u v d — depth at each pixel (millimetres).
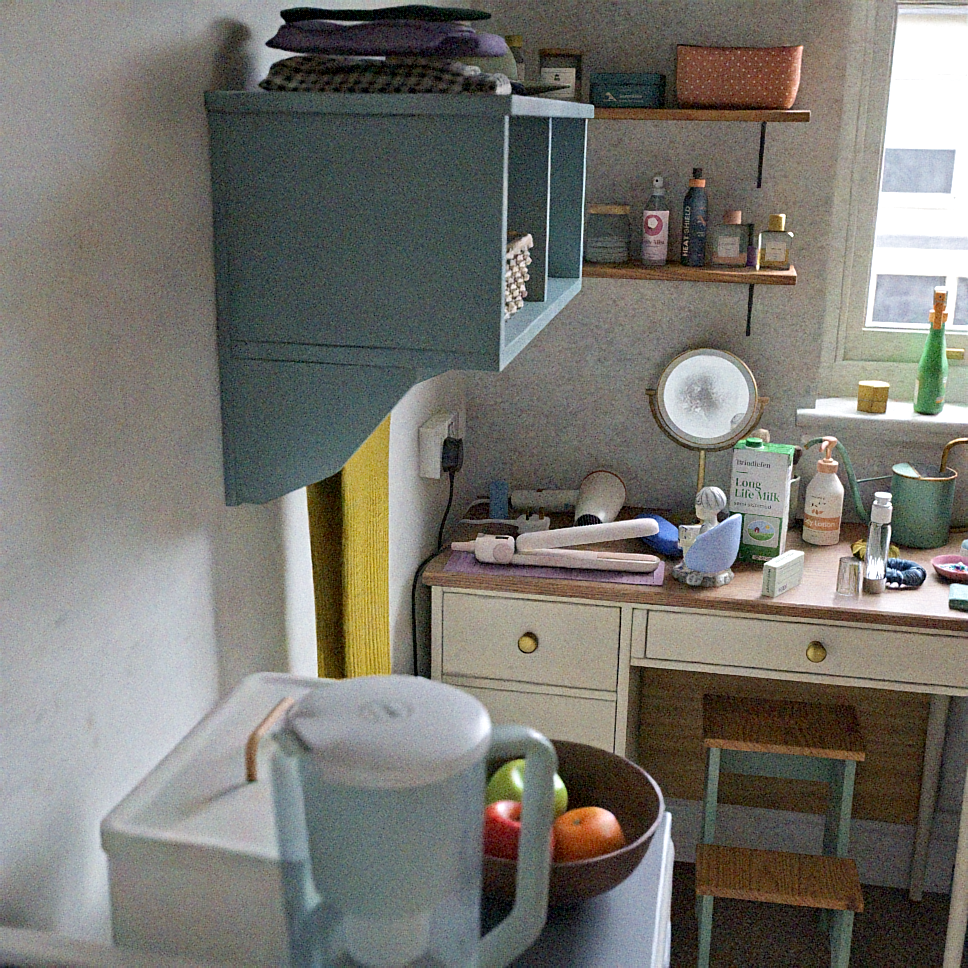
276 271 1192
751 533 2075
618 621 1994
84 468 985
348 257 1175
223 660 1297
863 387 2268
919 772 2405
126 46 1005
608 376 2354
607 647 2009
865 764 2422
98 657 1030
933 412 2259
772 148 2189
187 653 1205
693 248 2167
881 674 1932
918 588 1984
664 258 2172
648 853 1065
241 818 880
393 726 739
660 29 2173
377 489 1426
